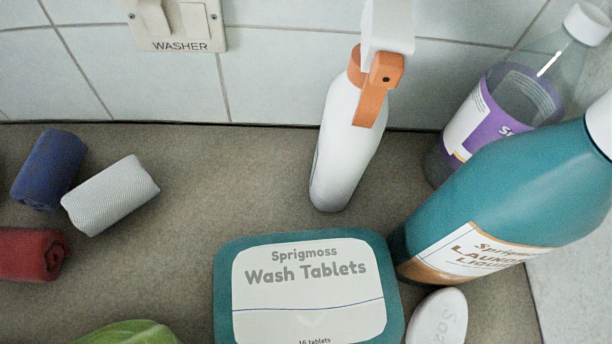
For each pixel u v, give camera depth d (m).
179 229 0.356
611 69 0.266
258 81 0.360
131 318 0.309
